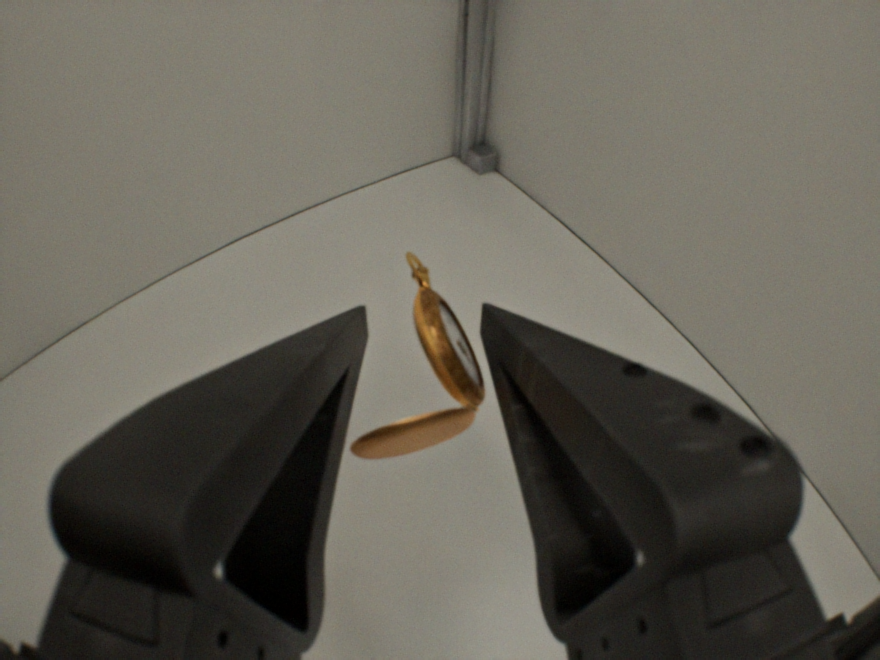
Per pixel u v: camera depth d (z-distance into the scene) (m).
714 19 0.184
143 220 0.320
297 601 0.056
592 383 0.053
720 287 0.293
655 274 0.354
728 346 0.309
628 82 0.275
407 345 0.340
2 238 0.217
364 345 0.099
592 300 0.375
